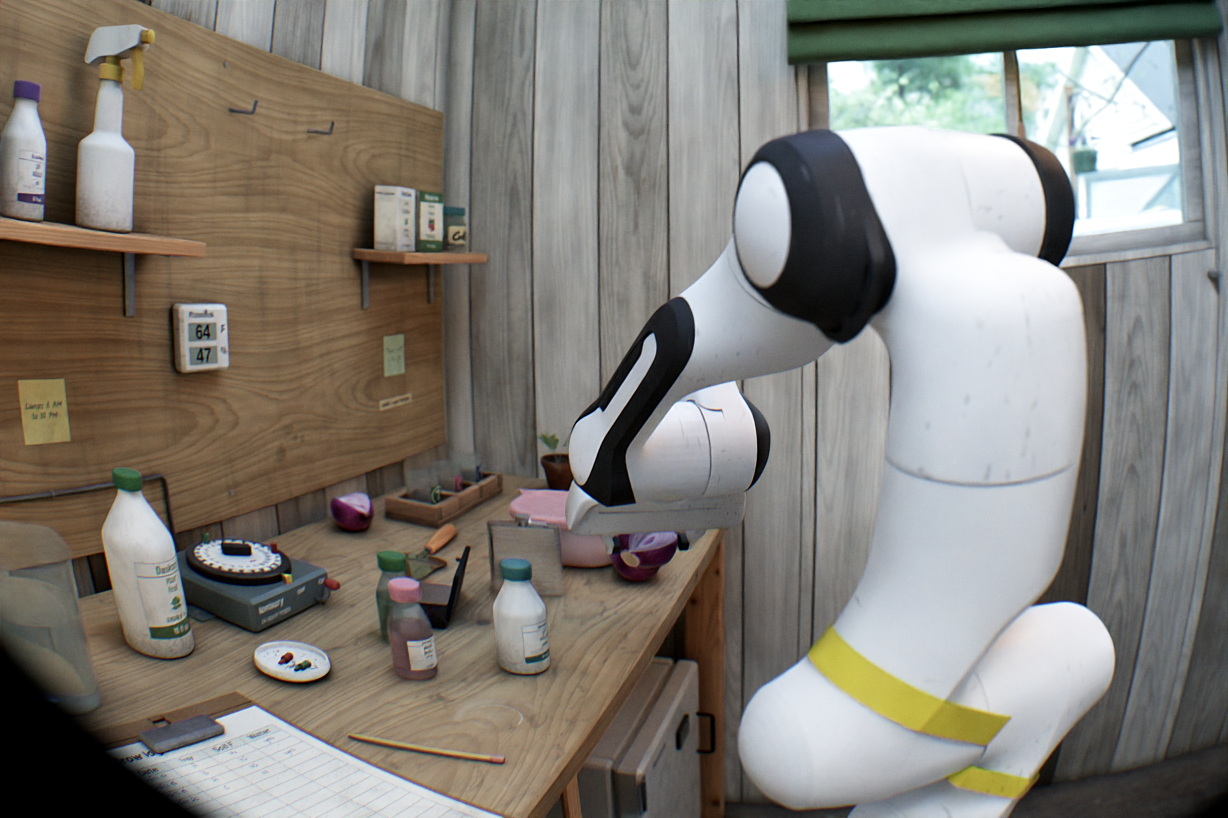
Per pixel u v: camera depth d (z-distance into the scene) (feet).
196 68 3.389
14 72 2.320
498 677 2.244
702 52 5.754
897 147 1.556
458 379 5.483
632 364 2.167
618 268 5.494
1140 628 4.124
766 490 4.943
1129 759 3.739
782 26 5.698
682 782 3.625
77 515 2.123
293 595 2.467
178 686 1.614
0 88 2.243
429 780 1.499
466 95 5.988
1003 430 1.207
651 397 2.081
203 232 3.305
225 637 2.078
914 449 1.283
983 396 1.232
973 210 1.517
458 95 6.000
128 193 2.570
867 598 1.279
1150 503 4.403
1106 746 3.836
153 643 1.751
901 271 1.413
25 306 2.194
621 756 3.141
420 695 2.017
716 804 4.018
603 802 2.903
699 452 2.315
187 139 3.282
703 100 5.672
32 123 2.179
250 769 1.287
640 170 5.632
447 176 5.865
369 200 4.759
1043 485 1.192
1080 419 1.259
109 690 1.407
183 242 2.752
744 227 1.538
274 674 1.865
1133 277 4.851
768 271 1.487
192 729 1.350
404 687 2.053
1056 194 1.616
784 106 5.565
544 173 5.744
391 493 4.350
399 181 5.129
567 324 5.456
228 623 2.199
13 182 2.065
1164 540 4.296
